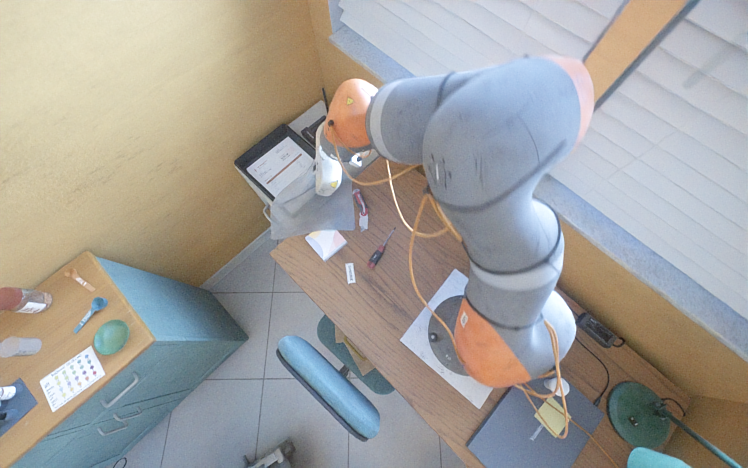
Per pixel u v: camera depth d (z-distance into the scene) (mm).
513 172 307
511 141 291
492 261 421
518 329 473
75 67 685
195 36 819
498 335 493
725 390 845
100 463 1274
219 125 1064
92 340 899
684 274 750
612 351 944
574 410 871
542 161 314
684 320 777
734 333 705
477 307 509
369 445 1500
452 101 320
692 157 549
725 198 563
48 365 876
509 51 671
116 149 868
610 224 792
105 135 823
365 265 1029
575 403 877
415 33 816
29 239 861
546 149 307
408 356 936
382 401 1564
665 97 525
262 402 1559
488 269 443
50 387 857
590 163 699
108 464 1347
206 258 1540
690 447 851
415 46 854
